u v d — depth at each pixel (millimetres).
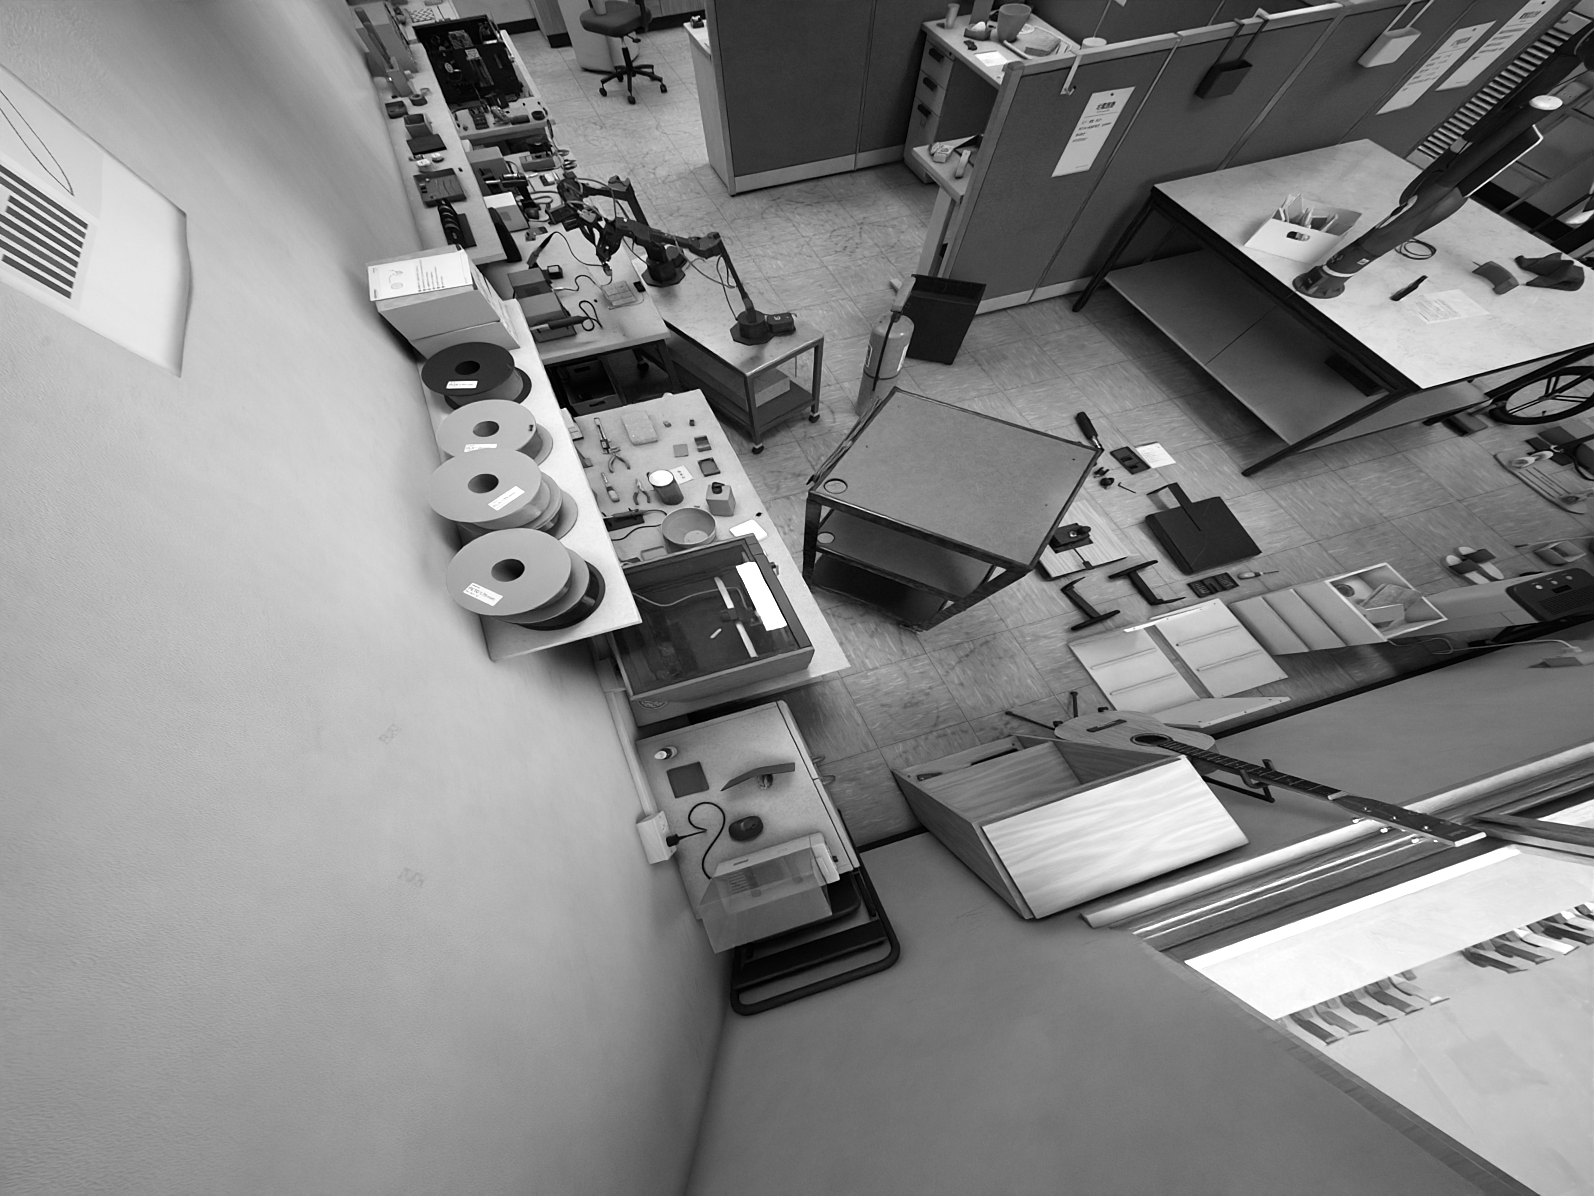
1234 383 2325
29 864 259
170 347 481
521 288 1851
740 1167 650
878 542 1570
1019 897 999
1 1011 232
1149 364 2685
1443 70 2140
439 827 526
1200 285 2581
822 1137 659
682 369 2465
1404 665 2030
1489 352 1767
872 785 1903
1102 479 2380
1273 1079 566
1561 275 1849
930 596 1993
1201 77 1878
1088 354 2723
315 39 1373
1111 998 755
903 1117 654
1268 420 2238
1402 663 2033
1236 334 2443
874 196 3308
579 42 3836
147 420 427
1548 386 2310
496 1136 431
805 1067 795
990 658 2083
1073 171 2111
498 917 547
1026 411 2582
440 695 624
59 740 290
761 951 1230
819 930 1252
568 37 4164
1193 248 2802
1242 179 2181
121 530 370
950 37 2653
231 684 394
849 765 1933
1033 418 2563
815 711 2016
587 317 1771
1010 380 2665
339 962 376
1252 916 910
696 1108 746
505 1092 458
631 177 3457
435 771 557
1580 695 1338
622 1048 646
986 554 1129
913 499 1190
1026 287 2728
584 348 1833
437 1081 405
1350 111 2211
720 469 1609
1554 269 1876
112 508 371
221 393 515
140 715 330
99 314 429
